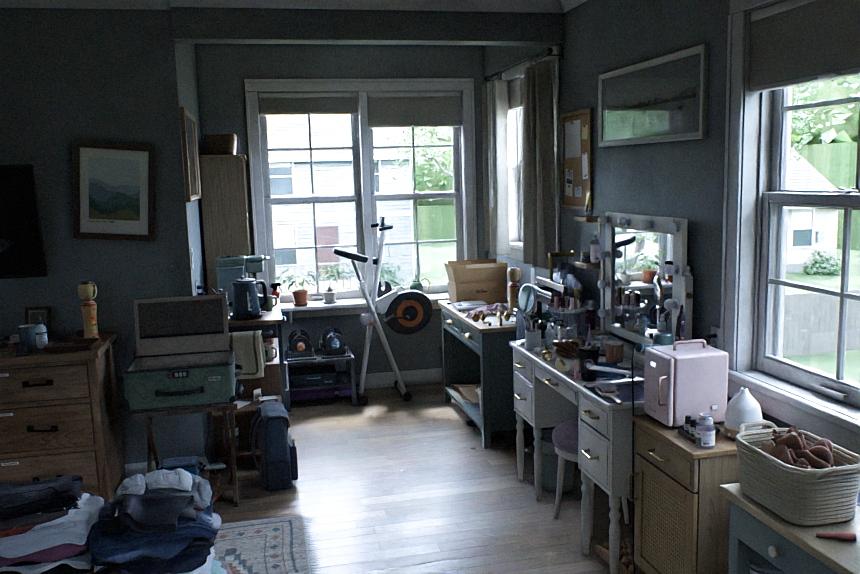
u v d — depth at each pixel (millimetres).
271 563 3322
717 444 2580
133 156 4009
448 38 4239
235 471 3997
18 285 4003
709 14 2983
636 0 3538
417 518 3733
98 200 4010
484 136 5555
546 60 4628
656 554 2825
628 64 3651
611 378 3287
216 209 4963
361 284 5596
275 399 4514
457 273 5268
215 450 4498
